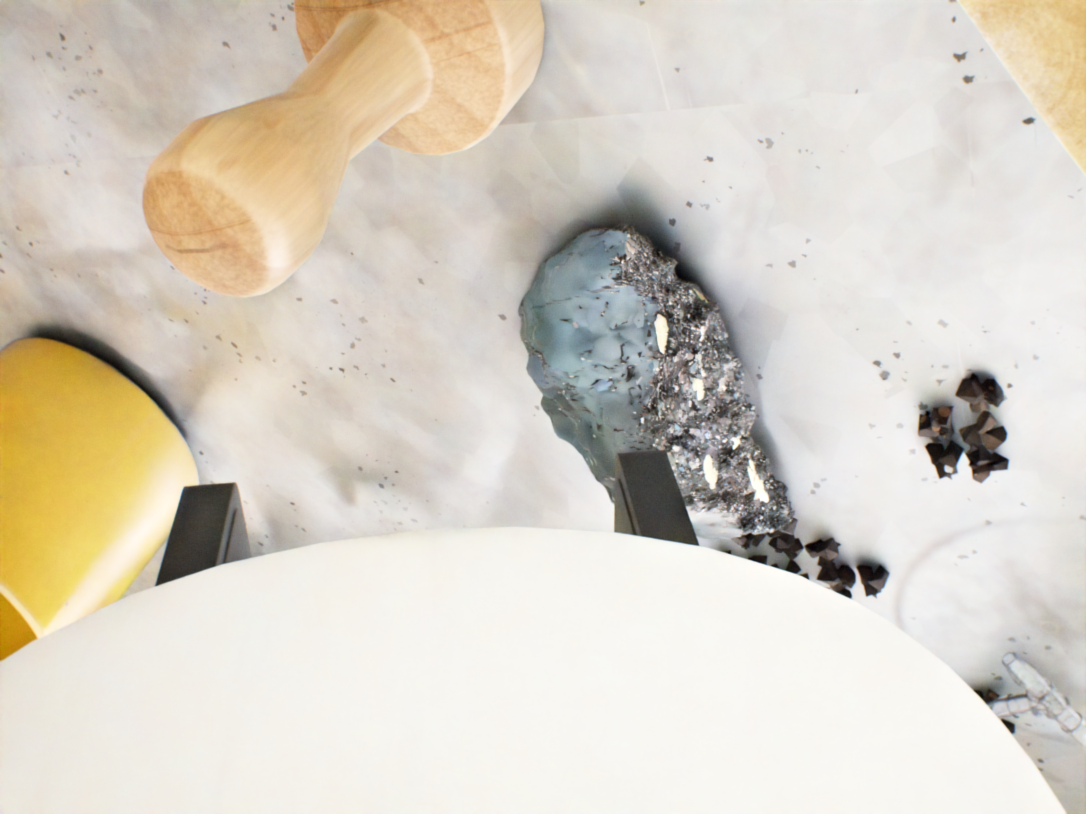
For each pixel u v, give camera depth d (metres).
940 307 0.280
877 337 0.293
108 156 0.368
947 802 0.051
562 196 0.304
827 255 0.283
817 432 0.323
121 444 0.429
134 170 0.367
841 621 0.062
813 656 0.057
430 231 0.332
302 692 0.050
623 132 0.283
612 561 0.060
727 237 0.292
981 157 0.251
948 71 0.241
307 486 0.451
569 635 0.054
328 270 0.362
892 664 0.060
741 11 0.251
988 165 0.251
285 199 0.212
